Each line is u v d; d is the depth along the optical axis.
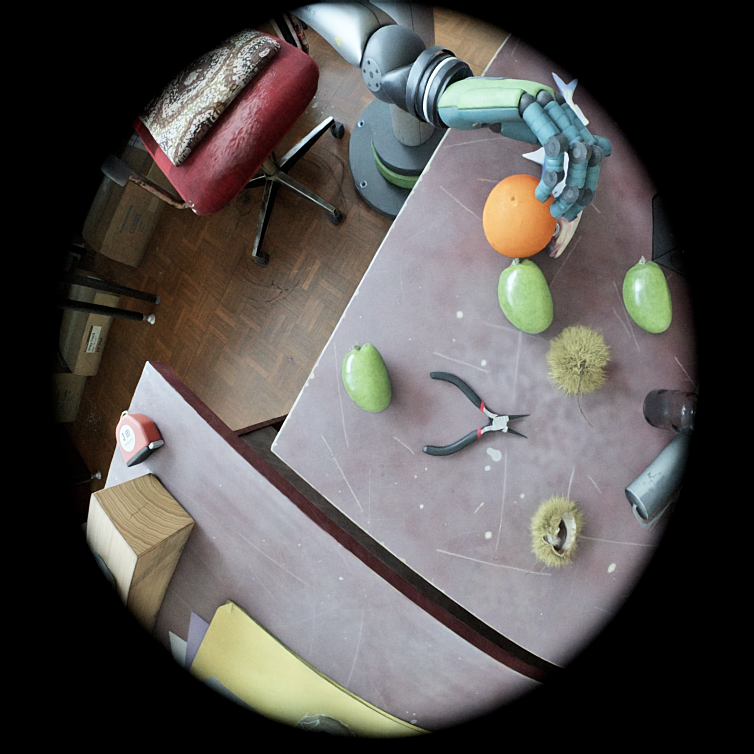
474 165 0.326
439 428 0.333
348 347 0.354
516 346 0.318
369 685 0.327
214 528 0.368
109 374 1.391
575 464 0.304
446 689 0.309
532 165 0.313
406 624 0.319
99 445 1.412
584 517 0.301
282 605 0.349
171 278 1.306
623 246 0.294
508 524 0.318
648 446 0.288
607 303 0.298
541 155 0.304
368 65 0.261
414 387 0.338
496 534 0.320
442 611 0.333
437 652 0.312
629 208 0.291
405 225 0.341
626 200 0.291
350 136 1.141
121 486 0.332
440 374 0.324
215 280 1.256
